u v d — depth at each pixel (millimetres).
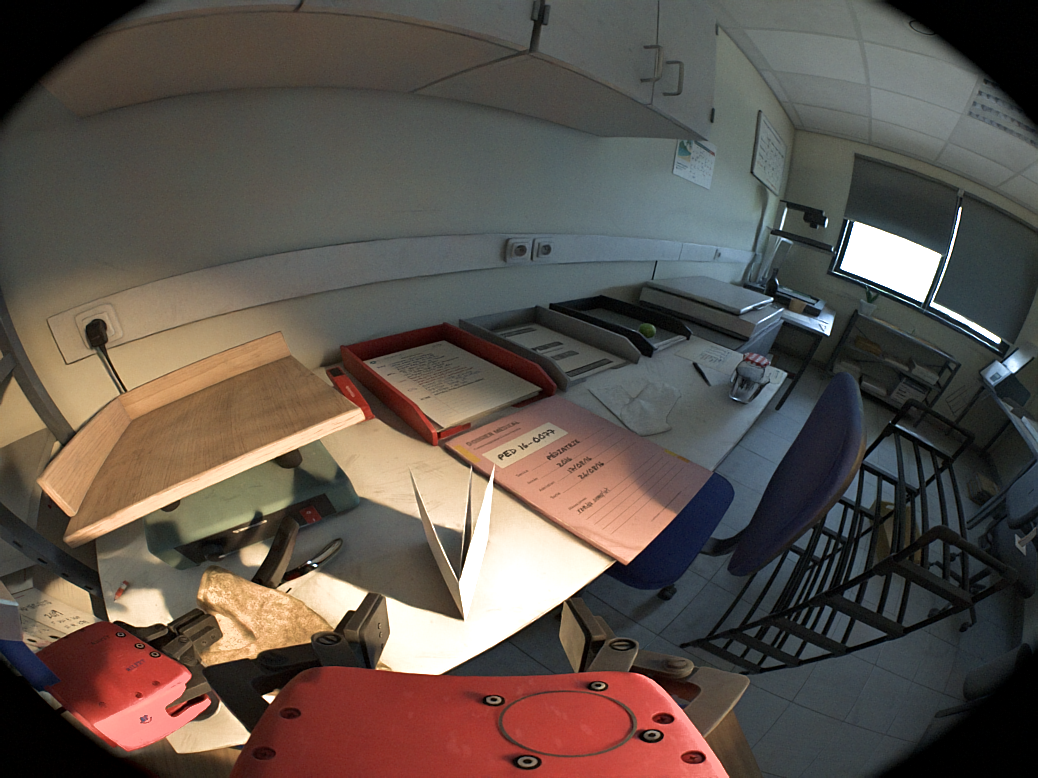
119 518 161
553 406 647
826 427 404
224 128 307
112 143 182
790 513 366
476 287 909
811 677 502
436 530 404
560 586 342
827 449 352
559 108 553
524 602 321
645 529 408
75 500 159
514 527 419
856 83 600
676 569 610
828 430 388
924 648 389
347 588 310
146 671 63
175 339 485
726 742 166
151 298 401
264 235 500
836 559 959
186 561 255
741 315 1165
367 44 212
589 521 419
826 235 2179
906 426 1919
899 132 870
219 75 186
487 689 60
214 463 224
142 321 408
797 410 2018
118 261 330
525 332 965
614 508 440
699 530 702
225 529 281
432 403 610
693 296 1222
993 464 1299
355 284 671
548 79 377
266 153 394
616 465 517
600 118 599
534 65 317
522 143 691
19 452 232
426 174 619
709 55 399
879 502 577
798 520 348
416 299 815
